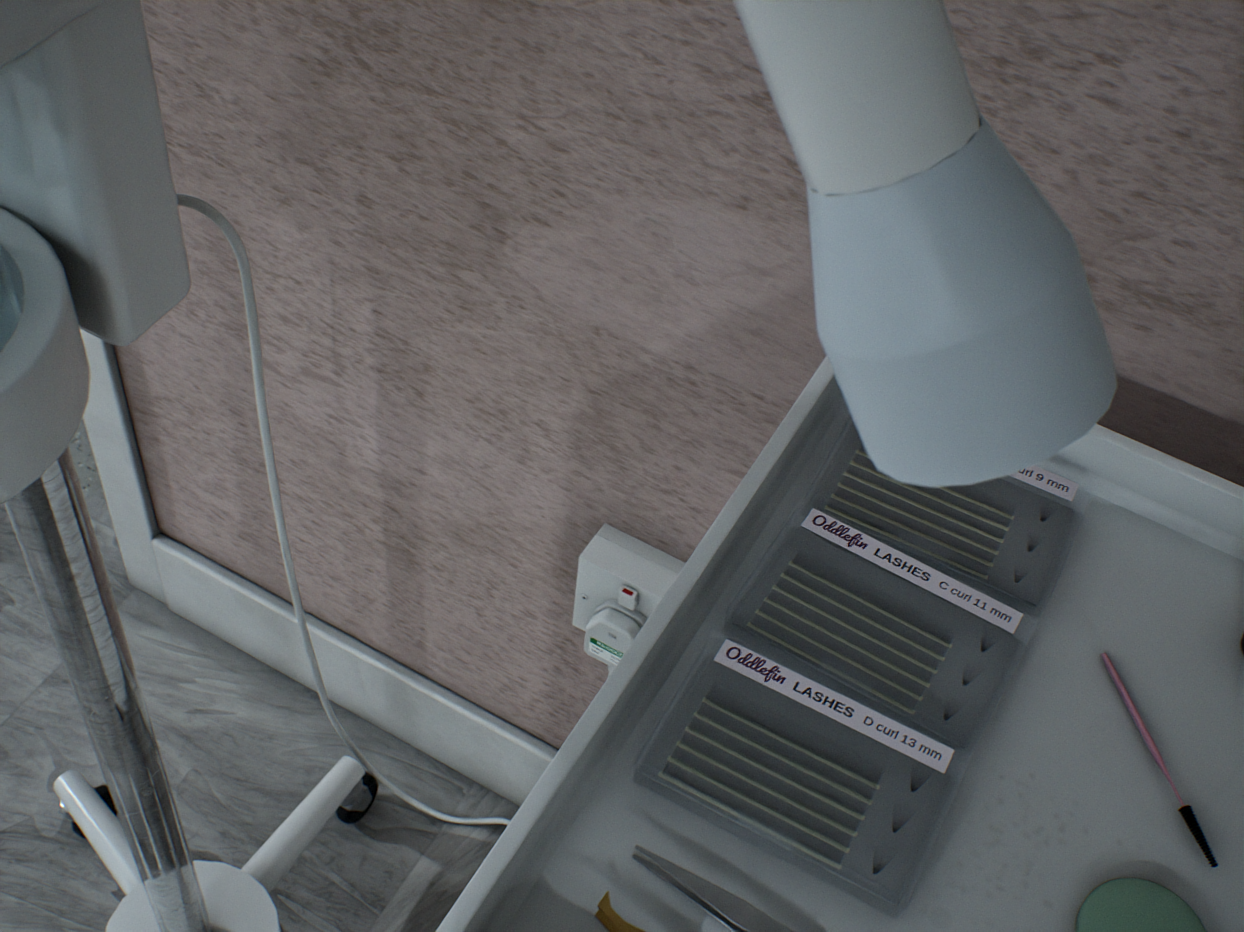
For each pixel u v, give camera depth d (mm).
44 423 624
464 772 1454
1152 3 640
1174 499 696
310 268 1068
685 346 926
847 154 269
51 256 645
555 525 1125
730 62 770
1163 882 584
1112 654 652
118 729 922
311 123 964
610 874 568
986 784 606
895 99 262
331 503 1273
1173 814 604
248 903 1235
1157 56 654
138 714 929
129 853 1271
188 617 1543
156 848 1045
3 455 610
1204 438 775
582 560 1071
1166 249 714
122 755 946
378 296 1049
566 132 858
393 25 871
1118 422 796
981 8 681
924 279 272
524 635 1255
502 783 1428
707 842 580
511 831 544
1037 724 626
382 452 1180
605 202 879
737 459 971
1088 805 603
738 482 986
